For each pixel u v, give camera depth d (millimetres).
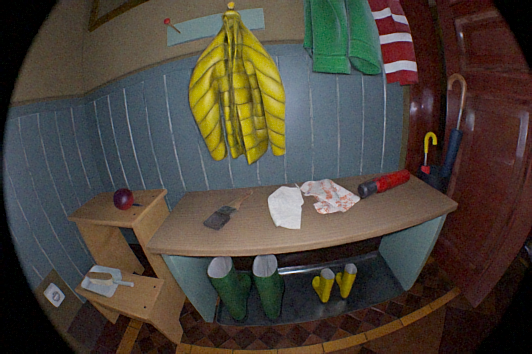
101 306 391
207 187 666
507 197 284
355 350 384
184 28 462
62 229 363
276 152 558
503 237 272
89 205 478
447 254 557
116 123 557
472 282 368
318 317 522
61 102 376
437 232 442
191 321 528
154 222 518
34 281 158
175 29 433
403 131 642
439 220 429
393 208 443
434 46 504
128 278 447
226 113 484
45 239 269
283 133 518
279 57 531
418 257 513
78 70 440
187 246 376
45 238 271
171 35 465
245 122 488
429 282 544
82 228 436
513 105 231
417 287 547
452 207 387
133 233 731
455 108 505
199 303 486
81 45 412
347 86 570
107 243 557
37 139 277
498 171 326
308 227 424
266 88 433
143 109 552
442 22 412
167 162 624
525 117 189
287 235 404
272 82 423
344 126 616
